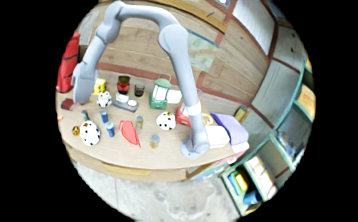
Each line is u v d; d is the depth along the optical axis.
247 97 1.150
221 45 0.673
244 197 0.517
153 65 0.629
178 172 0.771
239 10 0.541
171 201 0.528
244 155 1.120
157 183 0.688
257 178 0.496
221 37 0.628
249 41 0.696
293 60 0.528
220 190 0.751
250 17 0.603
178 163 0.320
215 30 0.587
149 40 0.522
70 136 0.121
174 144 0.401
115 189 0.378
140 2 0.324
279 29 0.602
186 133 0.494
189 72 0.225
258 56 0.826
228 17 0.525
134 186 0.538
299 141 0.345
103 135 0.258
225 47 0.690
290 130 0.548
